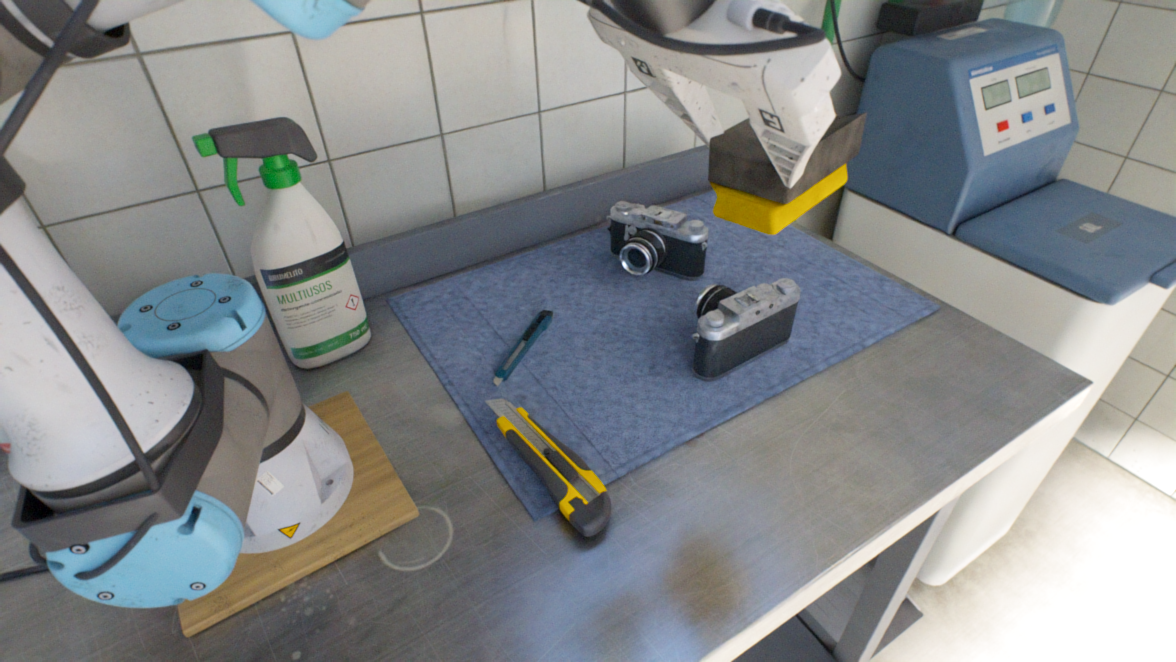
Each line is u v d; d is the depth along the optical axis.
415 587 0.508
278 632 0.482
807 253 0.880
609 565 0.520
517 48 0.851
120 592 0.354
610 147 1.019
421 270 0.842
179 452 0.334
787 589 0.500
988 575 1.472
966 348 0.722
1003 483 1.218
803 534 0.538
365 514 0.551
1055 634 1.363
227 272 0.802
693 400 0.659
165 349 0.414
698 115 0.399
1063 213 1.105
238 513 0.370
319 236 0.644
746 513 0.556
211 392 0.379
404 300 0.811
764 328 0.683
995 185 1.099
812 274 0.839
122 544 0.332
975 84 1.030
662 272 0.847
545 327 0.753
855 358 0.713
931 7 1.101
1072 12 1.459
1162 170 1.419
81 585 0.344
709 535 0.540
